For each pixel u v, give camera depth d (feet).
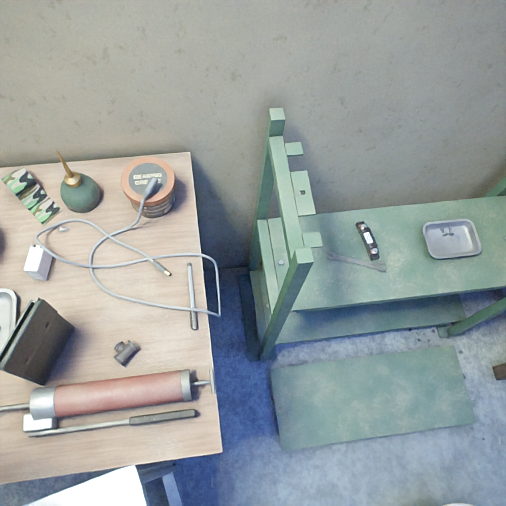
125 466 3.030
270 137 3.388
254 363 5.881
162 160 3.349
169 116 3.356
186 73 3.002
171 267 3.363
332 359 5.948
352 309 5.790
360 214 4.673
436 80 3.383
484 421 5.770
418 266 4.503
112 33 2.652
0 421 2.940
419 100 3.567
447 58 3.192
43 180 3.560
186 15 2.608
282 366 5.885
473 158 4.479
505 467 5.592
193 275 3.349
